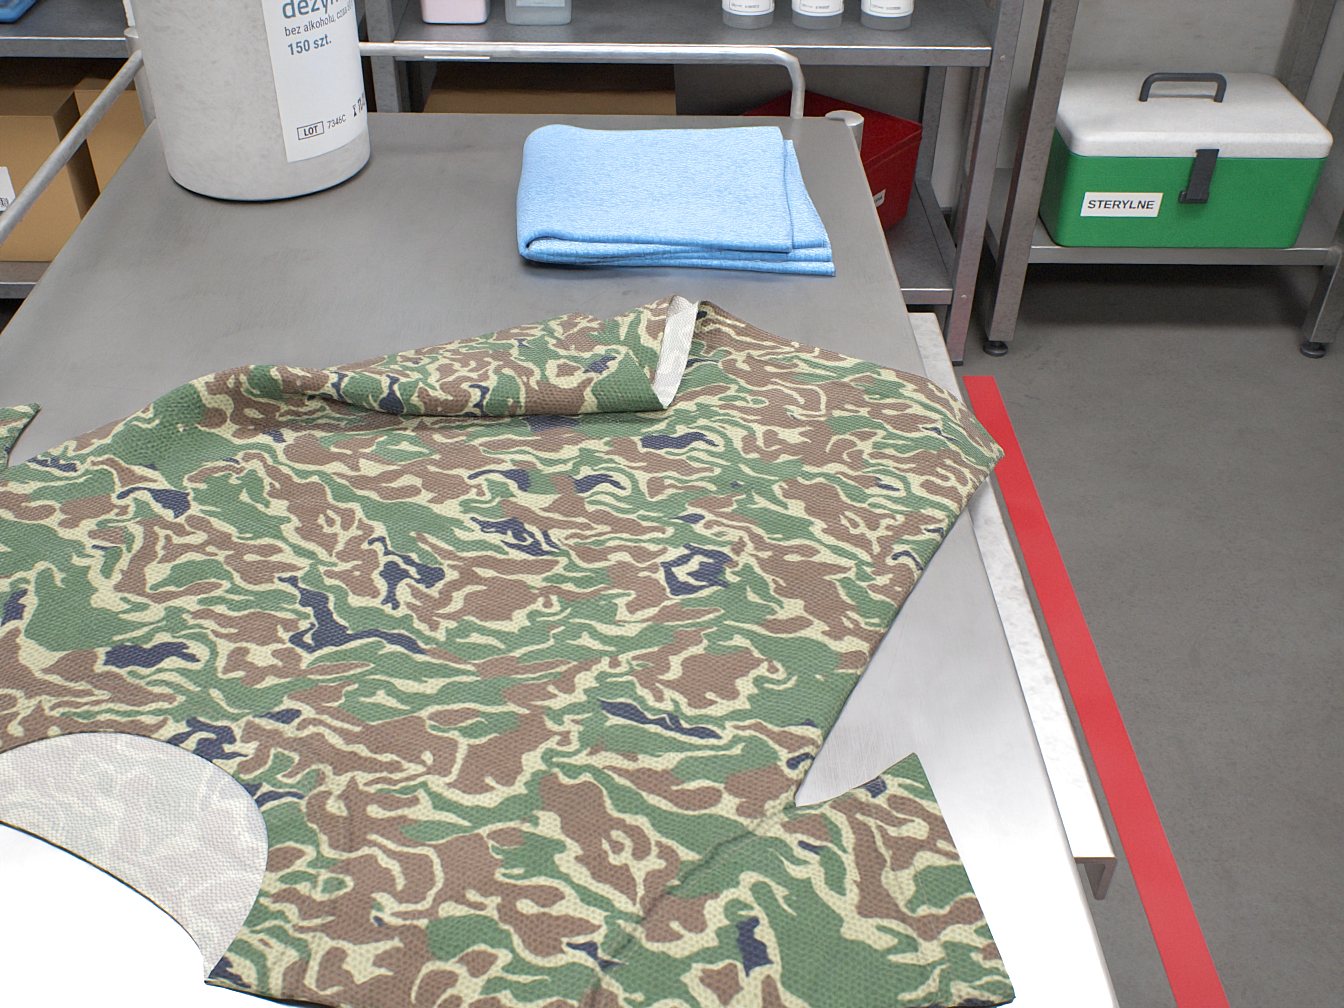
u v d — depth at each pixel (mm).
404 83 2348
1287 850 1474
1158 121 2106
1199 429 2104
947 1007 373
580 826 416
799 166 803
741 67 2373
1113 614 1768
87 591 496
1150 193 2120
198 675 464
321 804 421
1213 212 2143
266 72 711
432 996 370
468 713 452
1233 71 2392
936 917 393
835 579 508
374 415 588
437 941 384
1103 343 2301
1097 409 2143
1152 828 1494
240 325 650
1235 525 1918
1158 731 1608
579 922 389
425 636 481
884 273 701
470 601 495
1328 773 1561
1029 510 1936
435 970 376
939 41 1934
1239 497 1969
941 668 476
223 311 660
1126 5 2319
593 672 468
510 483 552
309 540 521
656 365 612
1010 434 2083
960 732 453
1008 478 1995
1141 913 1408
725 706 457
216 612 489
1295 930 1395
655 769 435
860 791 429
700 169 773
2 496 539
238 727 446
